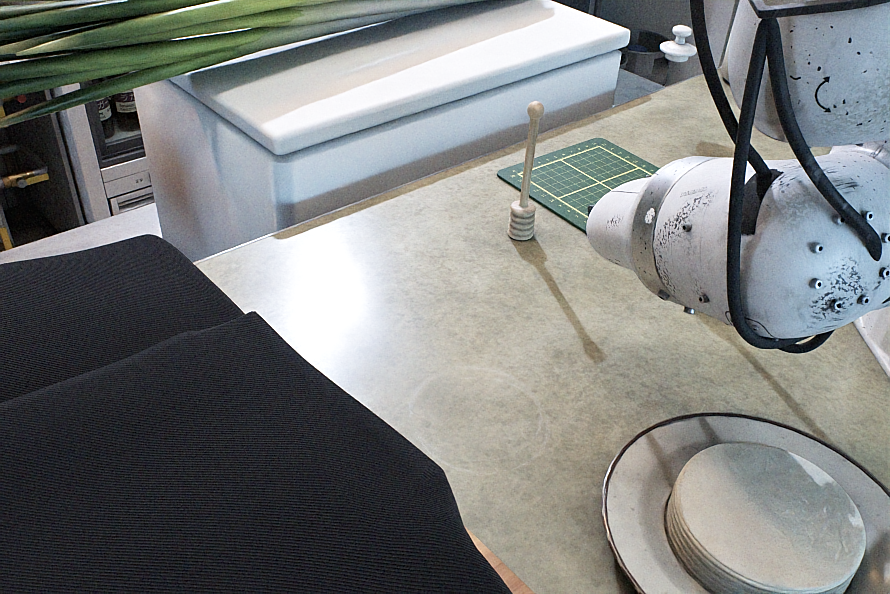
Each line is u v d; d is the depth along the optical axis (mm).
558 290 595
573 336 554
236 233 779
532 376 520
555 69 839
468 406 496
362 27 849
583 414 496
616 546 402
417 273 603
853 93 289
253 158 690
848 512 410
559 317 570
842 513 409
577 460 466
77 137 1874
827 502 414
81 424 280
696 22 328
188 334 319
